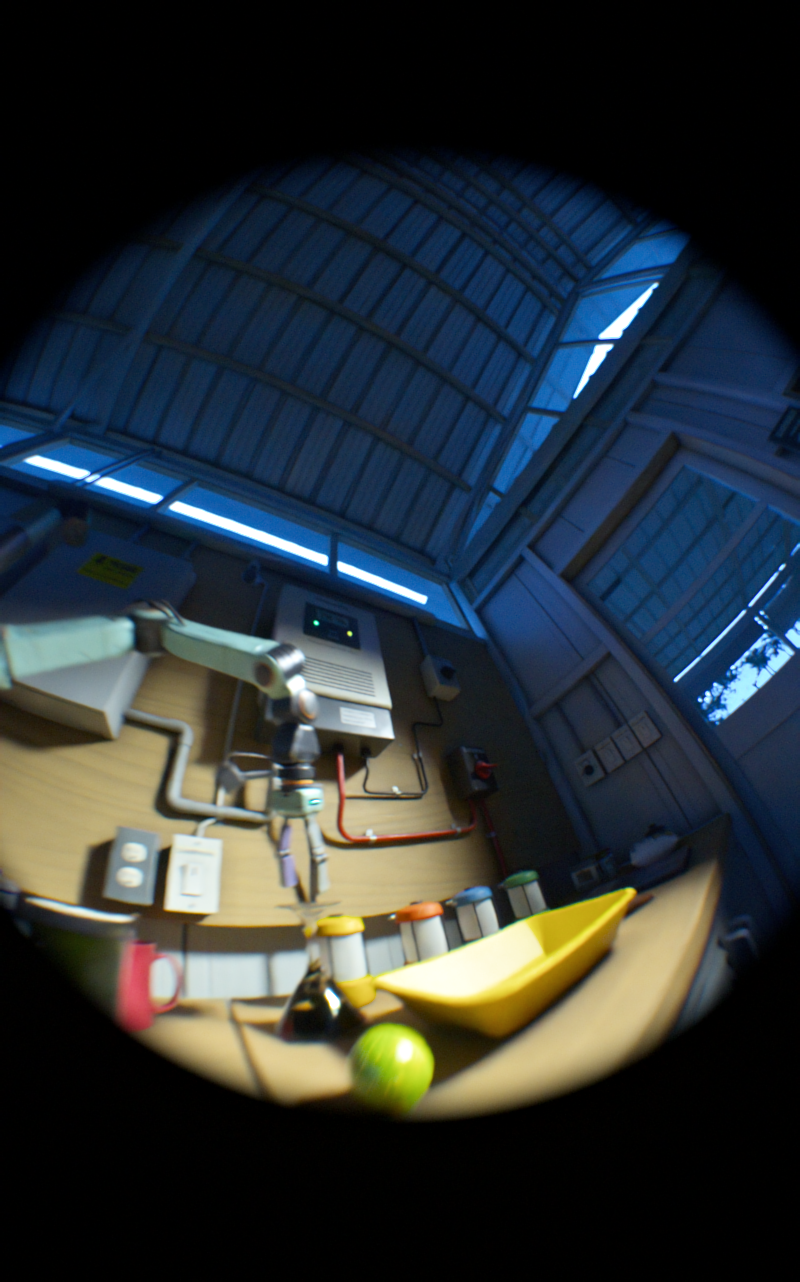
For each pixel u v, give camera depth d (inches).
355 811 24.18
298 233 43.08
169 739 19.45
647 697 35.71
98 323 34.94
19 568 16.01
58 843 9.70
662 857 19.87
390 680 40.06
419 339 69.13
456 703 44.15
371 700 28.63
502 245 57.46
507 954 10.61
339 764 24.17
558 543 60.00
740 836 19.24
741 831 19.38
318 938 11.84
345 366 67.26
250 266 43.29
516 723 48.98
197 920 11.98
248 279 46.57
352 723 25.73
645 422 42.68
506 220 51.26
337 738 24.84
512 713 50.67
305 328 58.83
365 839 21.86
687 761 29.36
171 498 42.96
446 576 88.12
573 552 53.90
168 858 13.73
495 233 53.30
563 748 46.89
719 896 9.50
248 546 41.15
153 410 54.48
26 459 27.48
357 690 28.58
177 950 11.02
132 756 16.71
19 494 23.81
